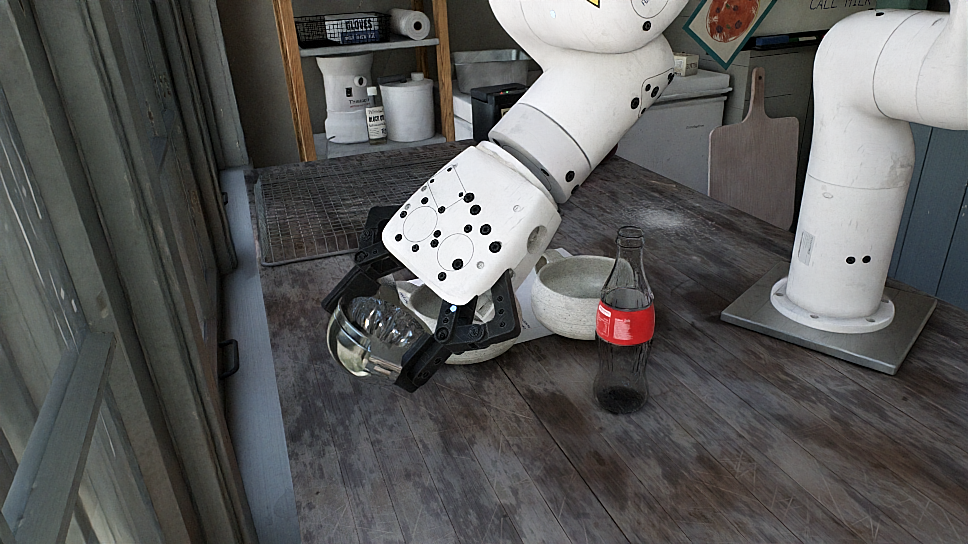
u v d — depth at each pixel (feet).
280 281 2.929
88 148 1.416
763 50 6.837
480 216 1.445
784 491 1.662
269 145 7.571
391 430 1.953
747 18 6.737
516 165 1.431
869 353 2.134
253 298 4.102
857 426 1.873
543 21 1.339
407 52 7.723
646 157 7.272
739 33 6.779
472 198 1.471
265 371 3.344
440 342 1.390
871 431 1.852
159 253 1.612
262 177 4.140
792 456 1.776
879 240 2.151
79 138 1.403
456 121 6.908
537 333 2.415
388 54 7.654
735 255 2.959
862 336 2.228
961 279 6.229
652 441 1.856
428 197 1.533
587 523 1.598
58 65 1.338
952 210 6.181
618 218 3.441
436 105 7.611
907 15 1.885
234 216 5.510
